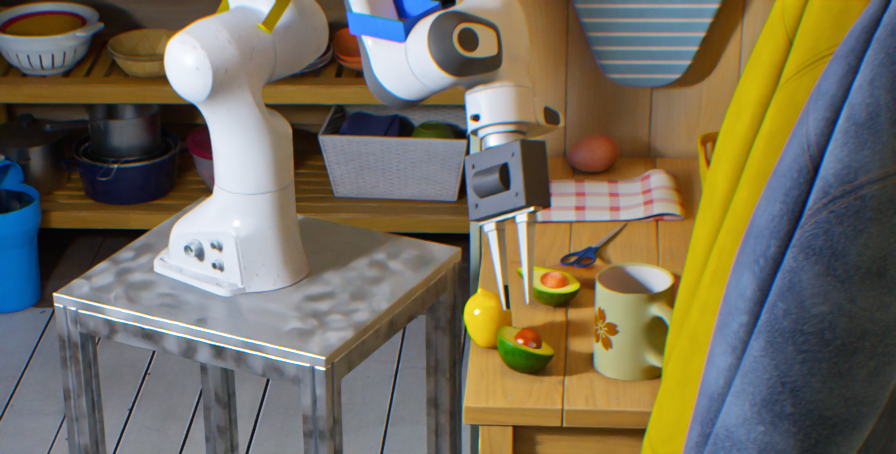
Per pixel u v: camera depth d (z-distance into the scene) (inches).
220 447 140.35
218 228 121.18
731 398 83.77
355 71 196.57
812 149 80.92
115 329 121.63
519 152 110.97
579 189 131.50
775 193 82.95
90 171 203.07
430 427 130.36
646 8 130.05
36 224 198.86
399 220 198.70
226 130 117.69
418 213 198.81
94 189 204.14
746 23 131.14
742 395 83.17
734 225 94.47
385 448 176.30
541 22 132.99
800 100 91.30
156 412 183.63
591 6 130.48
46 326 199.17
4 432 182.03
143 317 119.98
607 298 109.43
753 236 84.38
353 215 199.37
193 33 114.30
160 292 122.29
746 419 83.20
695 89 133.62
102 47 206.83
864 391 81.22
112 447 178.82
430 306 126.40
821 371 81.18
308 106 214.58
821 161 80.89
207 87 114.45
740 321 84.91
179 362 191.33
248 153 118.30
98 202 205.35
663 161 135.35
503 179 111.40
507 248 125.51
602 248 124.83
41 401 186.43
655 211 127.58
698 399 88.34
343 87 193.35
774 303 81.37
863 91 77.67
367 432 178.77
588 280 121.22
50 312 201.37
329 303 119.94
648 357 110.12
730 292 85.96
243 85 115.44
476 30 110.24
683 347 98.17
